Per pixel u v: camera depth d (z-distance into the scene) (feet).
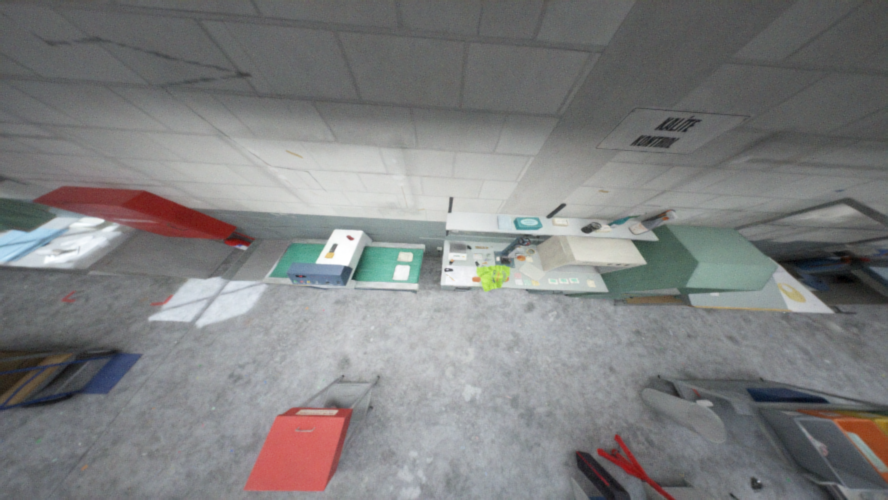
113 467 4.507
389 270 5.541
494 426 5.305
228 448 4.788
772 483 4.934
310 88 2.067
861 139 2.405
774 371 6.541
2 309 6.401
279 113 2.355
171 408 5.171
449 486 4.610
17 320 6.230
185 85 2.084
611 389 5.974
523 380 5.991
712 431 4.758
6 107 2.417
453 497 4.512
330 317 6.818
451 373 5.999
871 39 1.552
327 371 5.857
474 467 4.820
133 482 4.391
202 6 1.515
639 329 7.161
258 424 5.075
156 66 1.922
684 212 4.237
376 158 3.021
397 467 4.749
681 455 5.158
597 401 5.771
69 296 6.767
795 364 6.714
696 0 1.390
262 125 2.527
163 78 2.026
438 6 1.469
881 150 2.540
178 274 6.619
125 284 7.132
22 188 4.301
